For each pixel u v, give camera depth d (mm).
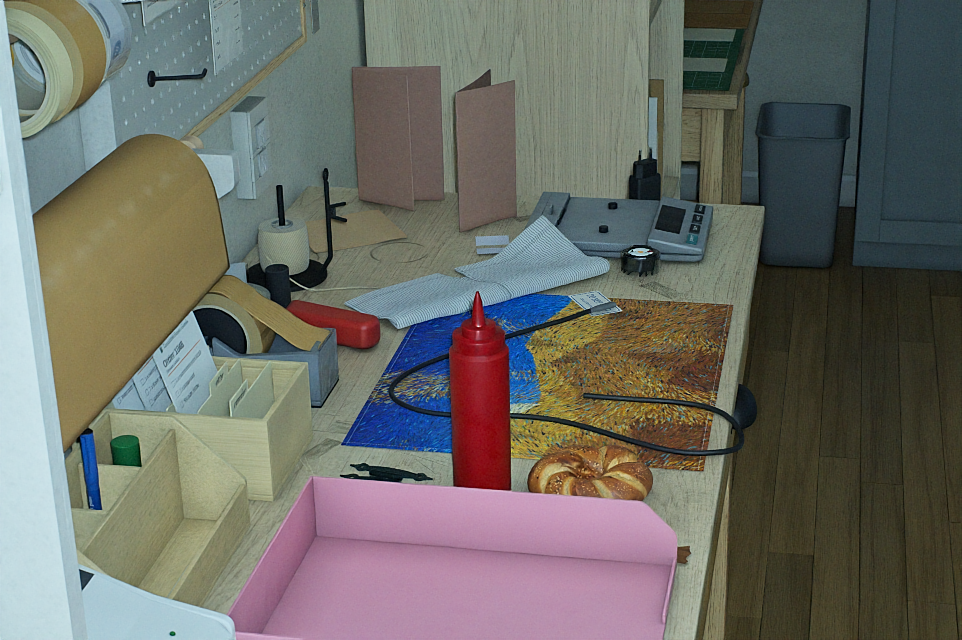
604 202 2369
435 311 2066
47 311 1378
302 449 1770
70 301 1412
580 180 2825
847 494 3507
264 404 1759
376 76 2376
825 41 4879
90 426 1692
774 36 4902
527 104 2792
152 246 1563
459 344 1604
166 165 1647
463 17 2757
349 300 2129
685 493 1679
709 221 2305
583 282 2174
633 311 2082
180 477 1631
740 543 3343
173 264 1604
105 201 1539
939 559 3273
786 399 3906
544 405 1857
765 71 4946
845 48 4876
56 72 1373
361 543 1595
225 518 1569
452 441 1656
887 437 3727
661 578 1527
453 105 2818
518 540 1567
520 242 2244
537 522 1556
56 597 951
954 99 4340
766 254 4627
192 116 2036
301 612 1492
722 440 1777
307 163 2569
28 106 1445
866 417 3815
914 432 3745
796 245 4596
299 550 1558
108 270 1480
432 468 1738
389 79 2367
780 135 4777
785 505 3472
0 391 906
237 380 1774
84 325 1425
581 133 2793
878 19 4293
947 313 4322
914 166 4426
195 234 1656
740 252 2253
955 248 4552
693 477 1708
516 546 1570
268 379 1767
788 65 4926
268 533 1629
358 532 1597
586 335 2022
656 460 1738
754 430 3772
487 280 2150
